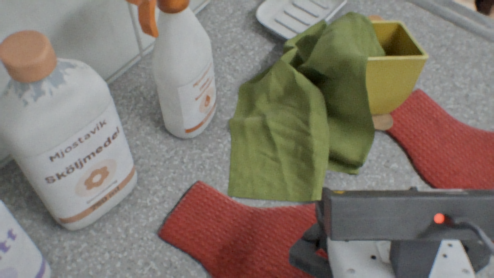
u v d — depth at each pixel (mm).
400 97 668
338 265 432
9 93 487
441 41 785
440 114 708
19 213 649
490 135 690
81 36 676
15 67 452
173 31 573
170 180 669
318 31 760
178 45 582
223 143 697
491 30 790
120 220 641
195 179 669
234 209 638
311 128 654
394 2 828
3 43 462
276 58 773
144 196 658
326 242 499
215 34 799
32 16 606
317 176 647
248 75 757
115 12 700
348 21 685
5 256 508
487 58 767
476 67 758
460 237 387
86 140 538
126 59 764
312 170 651
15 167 682
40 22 618
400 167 675
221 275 597
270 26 773
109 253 620
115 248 623
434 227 386
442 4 821
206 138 701
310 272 462
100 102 523
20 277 543
